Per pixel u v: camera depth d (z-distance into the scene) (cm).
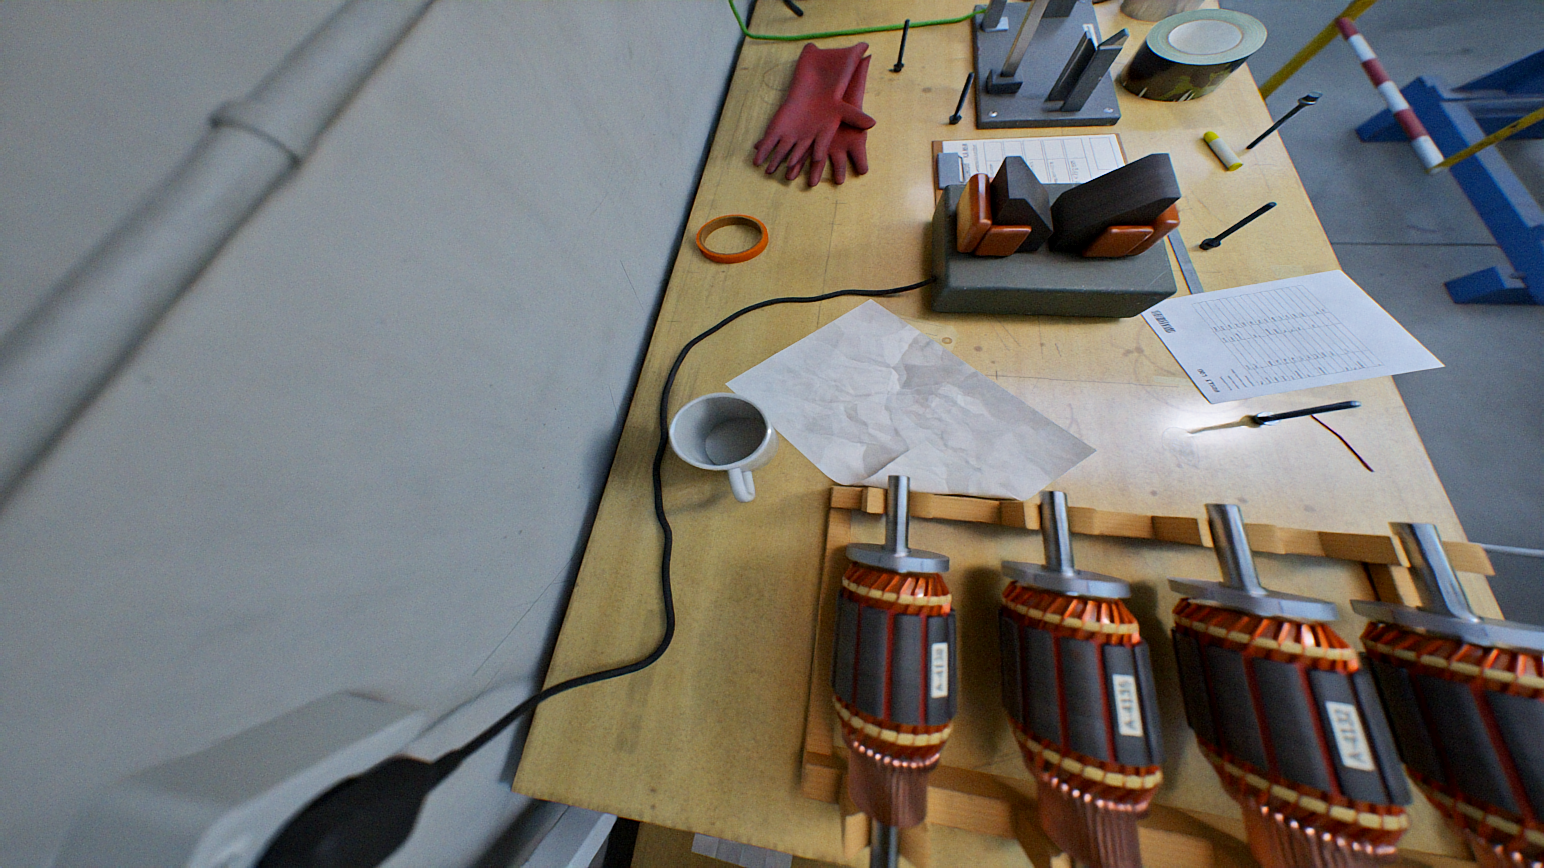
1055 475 35.8
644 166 44.3
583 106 33.5
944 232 40.9
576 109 32.7
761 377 42.8
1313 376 36.9
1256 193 45.5
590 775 31.0
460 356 25.0
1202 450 35.6
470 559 27.5
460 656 27.6
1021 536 34.4
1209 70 48.2
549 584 36.3
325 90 15.4
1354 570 31.1
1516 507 99.6
